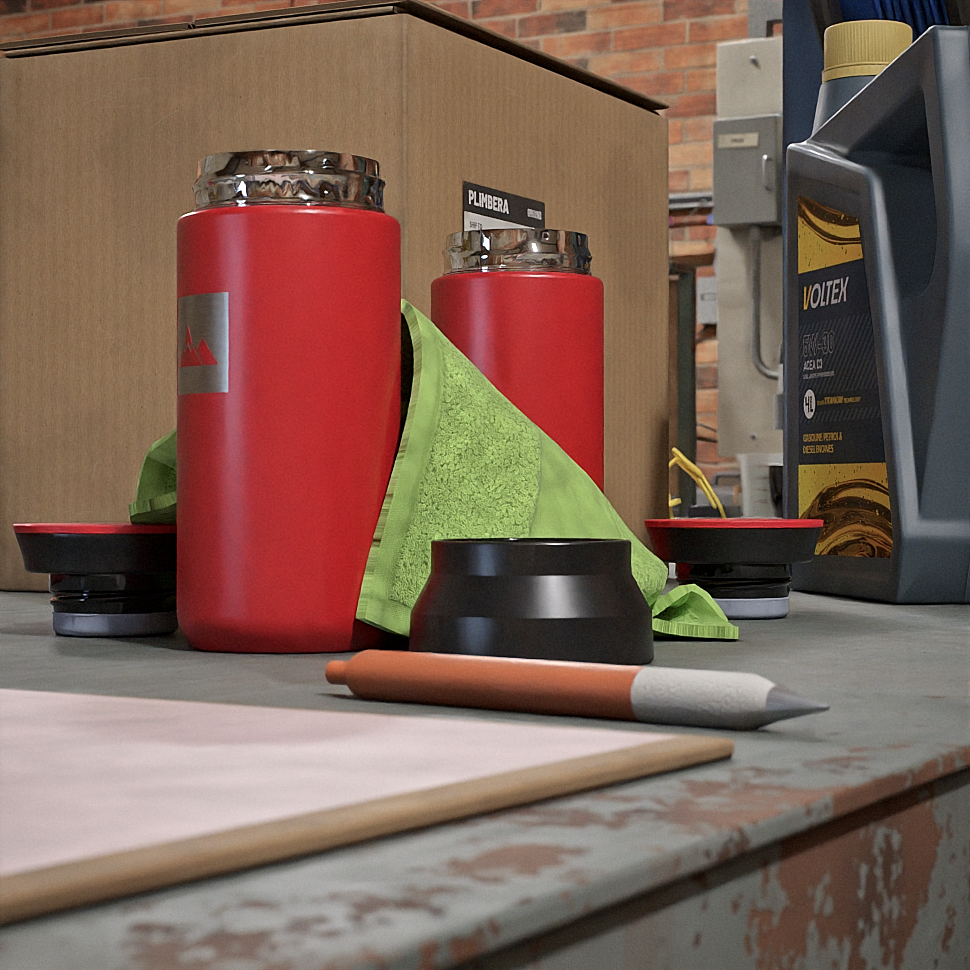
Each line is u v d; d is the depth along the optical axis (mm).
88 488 1068
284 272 670
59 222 1078
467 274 881
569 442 880
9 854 278
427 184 1005
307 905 266
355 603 678
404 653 522
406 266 988
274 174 675
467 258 887
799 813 351
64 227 1077
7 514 1091
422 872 289
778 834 343
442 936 251
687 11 6651
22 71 1089
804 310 1083
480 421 710
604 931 296
